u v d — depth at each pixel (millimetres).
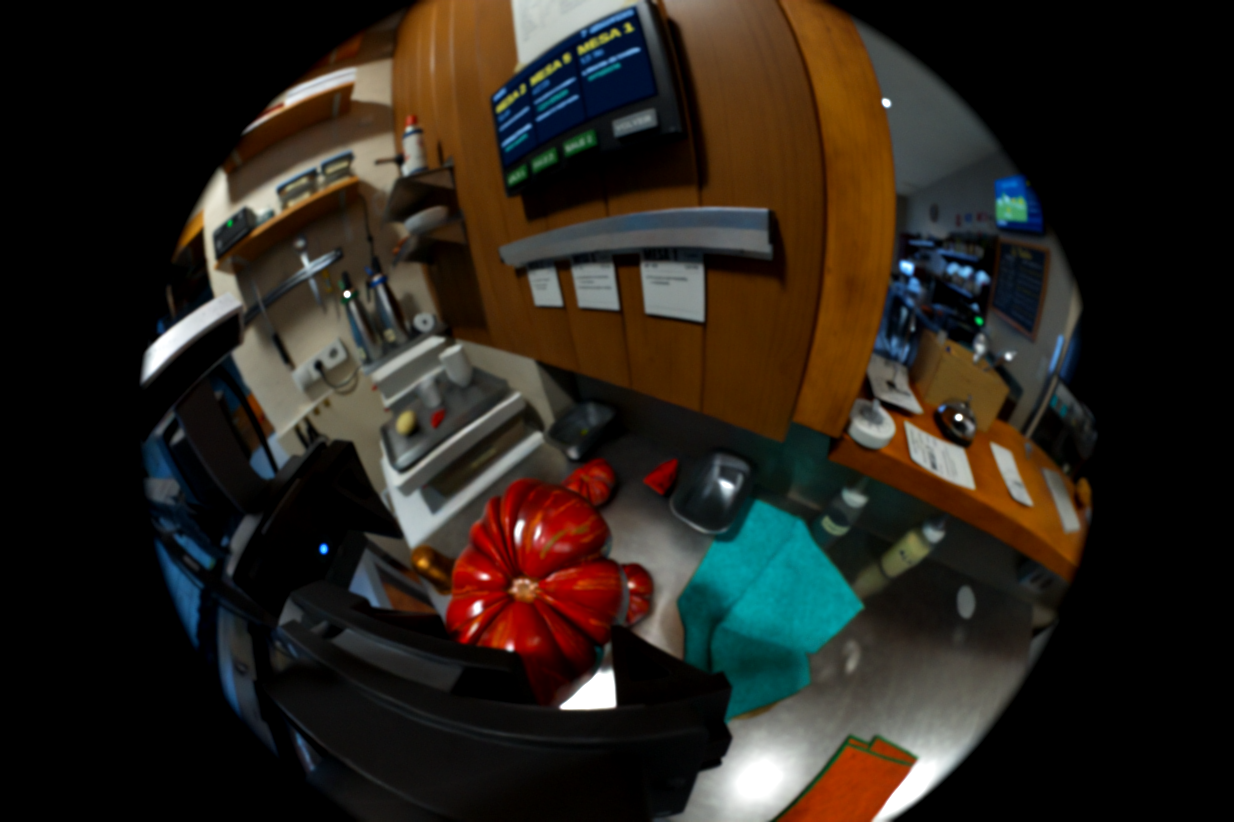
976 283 664
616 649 73
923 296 1584
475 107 205
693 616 330
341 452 98
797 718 170
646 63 86
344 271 476
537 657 66
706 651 287
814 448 379
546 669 65
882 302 140
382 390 596
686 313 293
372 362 673
